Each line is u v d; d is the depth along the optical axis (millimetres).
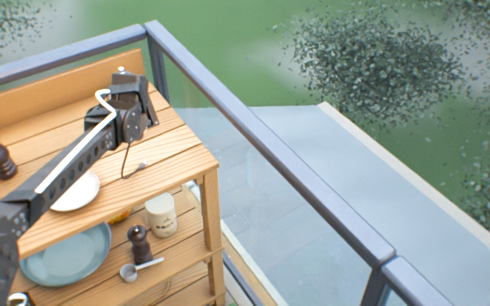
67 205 1082
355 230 864
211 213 1306
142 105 890
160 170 1173
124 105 854
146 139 1256
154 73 1513
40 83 1274
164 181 1146
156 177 1156
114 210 1083
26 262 1358
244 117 1094
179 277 1654
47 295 1324
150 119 1000
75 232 1051
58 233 1038
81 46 1315
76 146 695
